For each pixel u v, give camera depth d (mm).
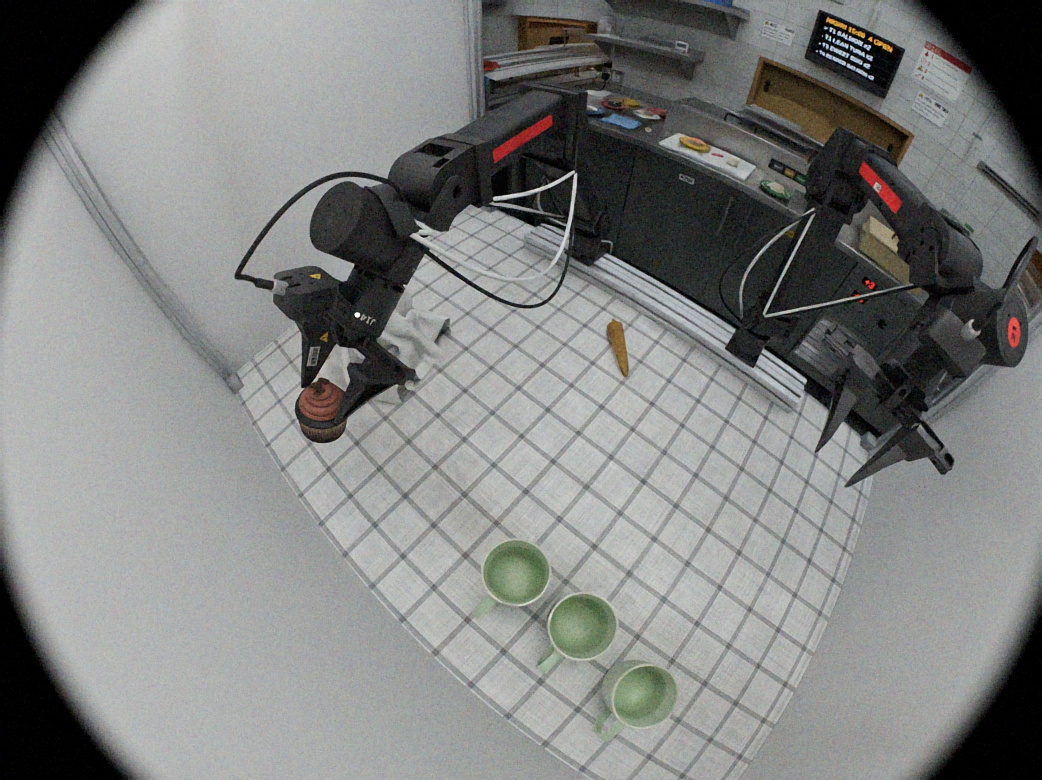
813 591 475
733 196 1357
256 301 643
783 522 543
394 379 336
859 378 235
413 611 473
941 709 149
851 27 772
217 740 78
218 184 443
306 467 581
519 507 562
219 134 390
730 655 435
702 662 433
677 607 480
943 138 821
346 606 352
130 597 95
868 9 674
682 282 1871
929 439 190
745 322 619
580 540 537
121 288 301
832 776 203
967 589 214
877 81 871
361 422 631
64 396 118
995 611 158
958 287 179
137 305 338
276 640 184
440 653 443
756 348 639
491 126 338
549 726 391
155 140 307
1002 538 196
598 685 423
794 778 246
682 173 1446
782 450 615
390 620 439
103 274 255
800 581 486
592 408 656
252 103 399
